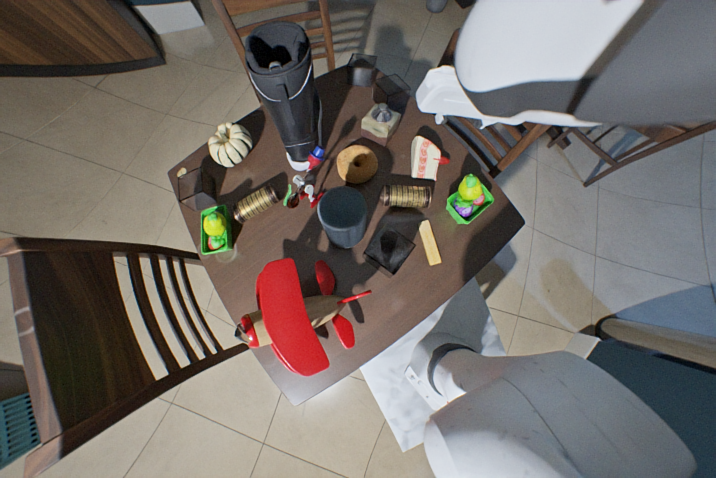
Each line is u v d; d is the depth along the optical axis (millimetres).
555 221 1396
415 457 1035
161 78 1622
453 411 231
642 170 1524
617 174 1513
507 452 175
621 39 80
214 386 1093
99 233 1284
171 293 1209
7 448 974
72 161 1406
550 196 1442
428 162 571
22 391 1083
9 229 1278
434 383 416
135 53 1518
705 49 66
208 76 1638
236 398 1084
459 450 192
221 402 1073
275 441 1035
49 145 1428
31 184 1354
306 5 1896
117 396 359
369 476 1007
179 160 1432
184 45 1719
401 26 1846
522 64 108
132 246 510
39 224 1290
